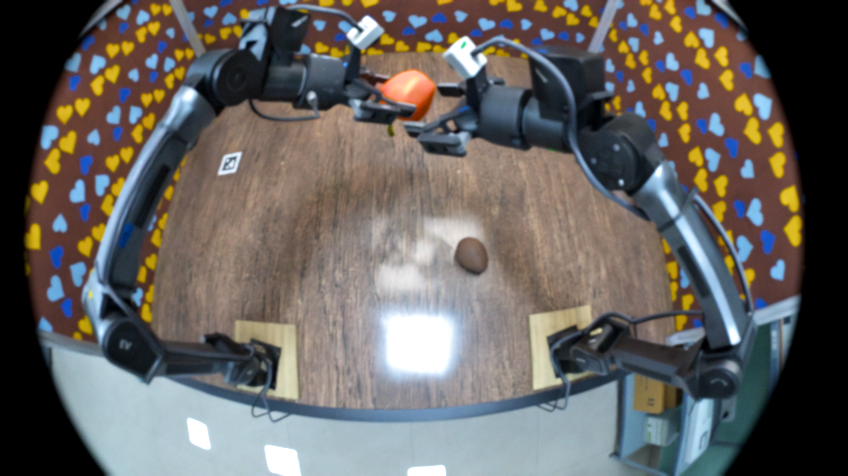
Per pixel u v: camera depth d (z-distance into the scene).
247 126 0.767
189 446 0.911
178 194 0.682
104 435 0.699
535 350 0.521
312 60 0.271
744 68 0.167
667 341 0.505
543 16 0.689
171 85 0.572
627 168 0.183
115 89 0.325
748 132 0.225
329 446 1.028
